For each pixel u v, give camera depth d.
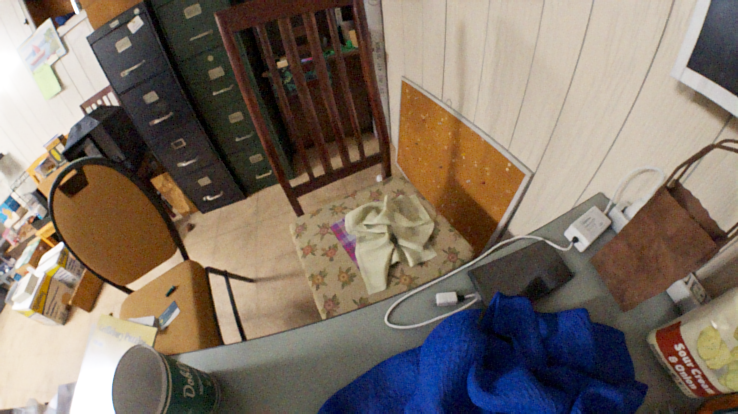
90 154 0.986
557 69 0.388
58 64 0.675
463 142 0.834
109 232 0.460
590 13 0.262
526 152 0.573
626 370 0.155
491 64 0.573
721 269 0.146
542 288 0.255
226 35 0.368
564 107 0.411
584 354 0.169
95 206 0.414
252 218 1.364
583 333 0.183
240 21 0.371
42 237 0.895
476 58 0.620
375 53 1.253
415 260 0.555
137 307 0.496
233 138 1.221
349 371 0.226
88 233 0.414
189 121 1.001
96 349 0.194
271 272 1.095
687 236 0.128
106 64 0.599
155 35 0.654
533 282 0.262
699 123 0.159
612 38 0.247
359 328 0.261
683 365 0.113
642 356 0.166
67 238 0.370
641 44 0.204
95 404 0.135
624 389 0.122
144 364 0.155
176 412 0.128
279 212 1.379
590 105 0.348
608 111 0.314
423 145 1.150
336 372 0.226
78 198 0.374
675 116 0.195
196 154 1.137
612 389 0.113
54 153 0.776
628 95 0.264
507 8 0.430
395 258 0.554
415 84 1.055
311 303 0.976
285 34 0.437
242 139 1.249
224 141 1.208
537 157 0.540
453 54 0.715
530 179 0.583
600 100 0.322
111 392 0.107
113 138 0.894
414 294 0.286
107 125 0.850
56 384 0.462
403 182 0.771
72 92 0.861
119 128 0.964
